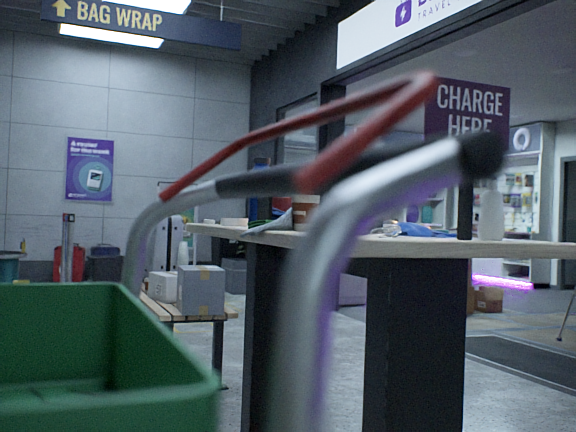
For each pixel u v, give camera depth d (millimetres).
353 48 5541
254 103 8593
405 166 284
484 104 1241
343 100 461
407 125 10162
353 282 6746
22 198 7557
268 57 8123
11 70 7506
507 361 4189
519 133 9645
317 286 247
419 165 287
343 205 260
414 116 9280
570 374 3882
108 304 669
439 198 10990
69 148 7766
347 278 6714
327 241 252
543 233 9213
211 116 8559
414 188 281
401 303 1298
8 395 605
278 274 2129
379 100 414
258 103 8430
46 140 7671
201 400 272
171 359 381
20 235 7548
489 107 1247
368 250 1080
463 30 4348
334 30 5932
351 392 3297
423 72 360
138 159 8142
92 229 7899
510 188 10138
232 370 3674
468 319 5992
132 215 8109
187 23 5459
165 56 8291
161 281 3470
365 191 266
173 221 4177
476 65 6187
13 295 632
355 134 322
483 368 3964
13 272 6725
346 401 3130
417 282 1315
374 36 5191
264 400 2107
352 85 7311
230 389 3269
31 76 7599
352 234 258
